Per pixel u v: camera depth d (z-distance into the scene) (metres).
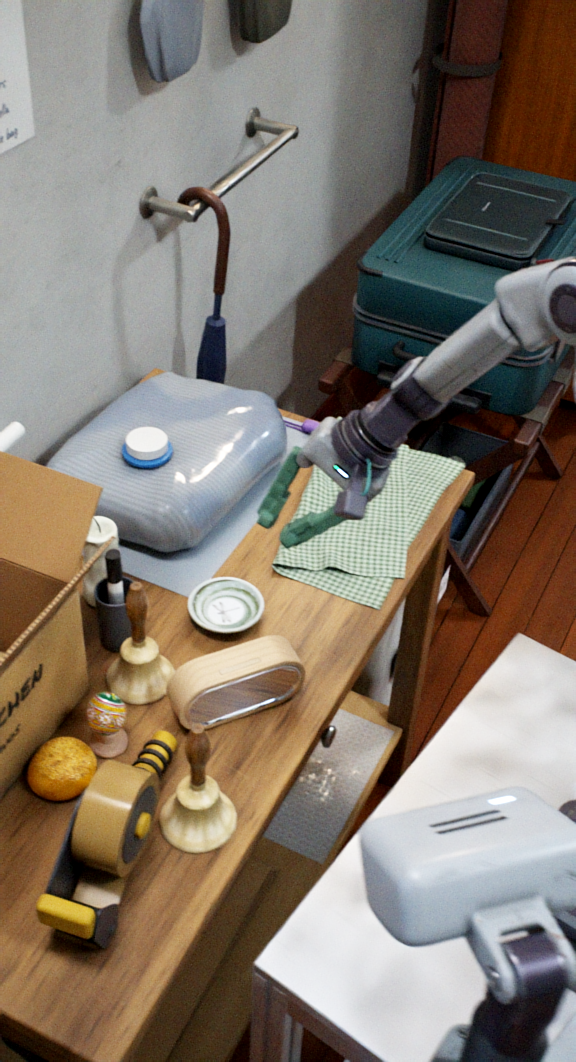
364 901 1.170
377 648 2.123
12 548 1.296
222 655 1.331
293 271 2.363
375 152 2.567
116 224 1.695
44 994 1.112
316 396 2.748
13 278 1.513
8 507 1.299
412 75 2.619
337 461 1.147
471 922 0.500
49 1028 1.089
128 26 1.566
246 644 1.345
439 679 2.393
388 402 1.113
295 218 2.283
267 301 2.292
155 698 1.374
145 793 1.156
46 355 1.640
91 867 1.184
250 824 1.256
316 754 2.018
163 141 1.740
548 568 2.652
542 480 2.888
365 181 2.570
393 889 0.504
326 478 1.684
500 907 0.503
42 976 1.125
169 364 1.995
